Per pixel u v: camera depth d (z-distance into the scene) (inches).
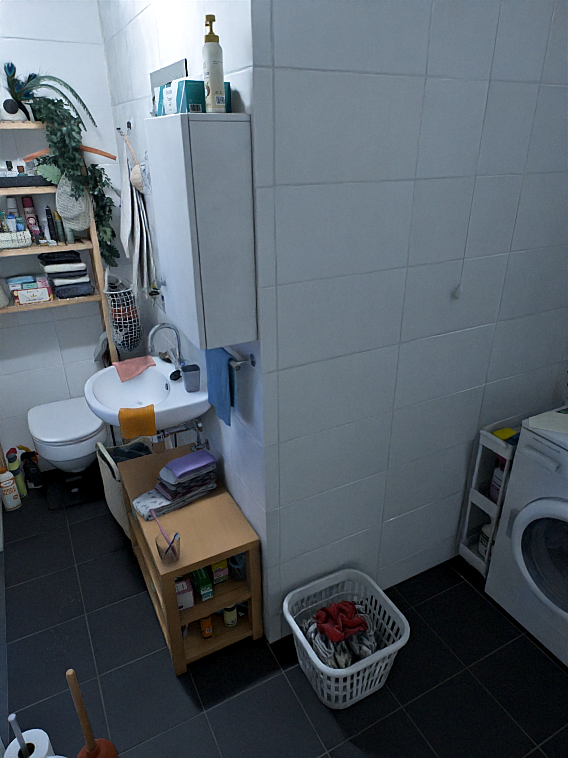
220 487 78.94
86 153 95.91
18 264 97.69
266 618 74.83
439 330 67.41
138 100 78.45
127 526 93.37
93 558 92.09
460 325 68.95
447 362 70.60
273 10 43.06
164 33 61.89
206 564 66.04
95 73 91.78
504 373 77.71
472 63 54.13
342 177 52.10
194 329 53.02
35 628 78.94
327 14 45.23
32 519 101.66
